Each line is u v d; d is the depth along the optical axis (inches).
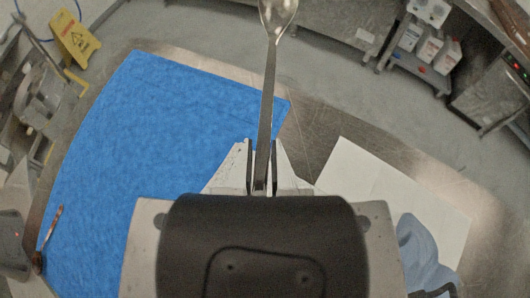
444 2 30.49
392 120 54.68
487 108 45.18
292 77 57.62
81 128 12.48
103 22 67.71
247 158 4.47
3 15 19.89
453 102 52.50
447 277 9.17
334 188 12.07
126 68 14.38
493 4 30.96
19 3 24.03
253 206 2.10
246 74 14.46
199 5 68.58
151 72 14.22
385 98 57.00
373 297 2.06
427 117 55.85
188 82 13.94
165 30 63.68
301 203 2.19
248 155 4.52
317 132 13.21
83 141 12.14
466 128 55.71
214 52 59.97
